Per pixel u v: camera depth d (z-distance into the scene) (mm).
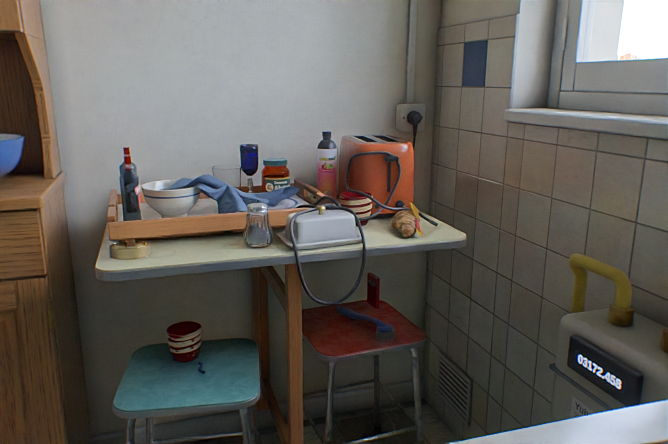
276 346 1815
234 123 1612
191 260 1123
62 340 1326
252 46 1578
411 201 1454
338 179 1632
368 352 1393
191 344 1313
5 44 1380
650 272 1043
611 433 335
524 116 1330
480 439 329
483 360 1615
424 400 2009
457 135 1658
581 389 997
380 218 1457
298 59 1624
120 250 1116
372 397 1955
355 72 1683
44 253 1217
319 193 1416
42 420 1278
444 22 1700
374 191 1418
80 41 1450
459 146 1652
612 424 344
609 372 915
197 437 1484
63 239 1443
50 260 1254
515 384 1474
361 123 1725
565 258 1257
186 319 1705
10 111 1416
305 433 1822
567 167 1230
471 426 1708
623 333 960
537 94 1426
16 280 1194
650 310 1050
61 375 1289
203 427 1789
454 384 1772
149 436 1458
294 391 1331
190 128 1579
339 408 1925
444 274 1796
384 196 1425
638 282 1071
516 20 1363
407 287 1911
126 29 1475
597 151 1146
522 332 1428
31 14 1268
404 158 1416
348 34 1650
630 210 1076
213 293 1711
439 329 1859
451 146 1696
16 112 1420
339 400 1917
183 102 1558
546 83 1426
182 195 1279
